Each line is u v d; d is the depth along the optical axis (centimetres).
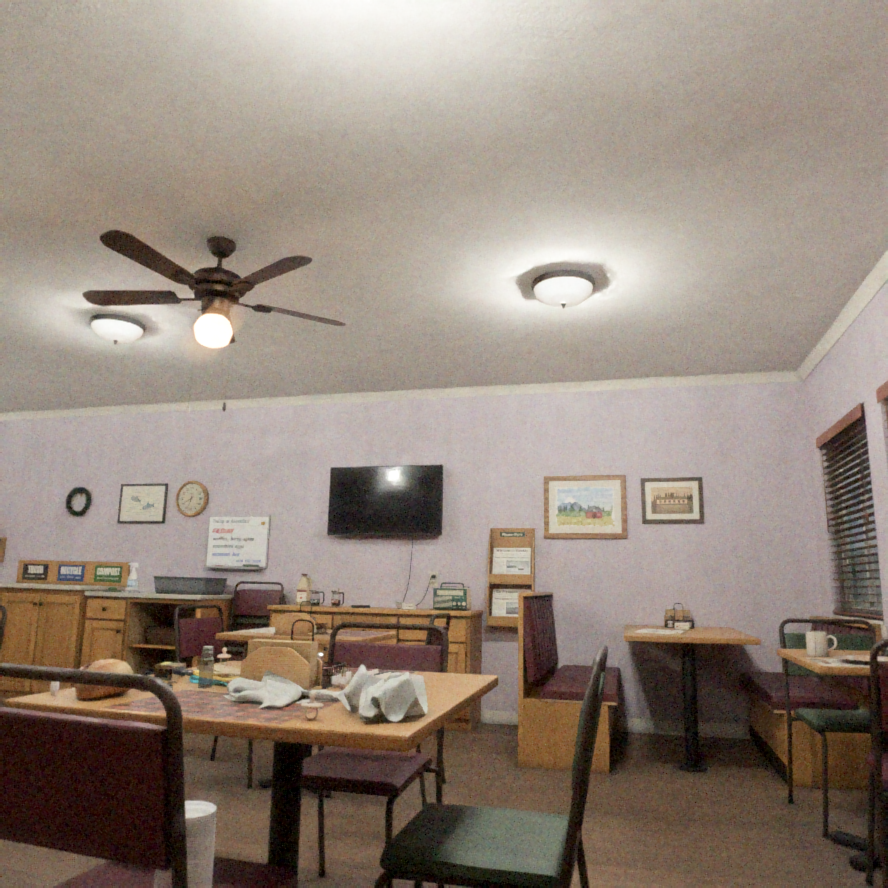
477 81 222.1
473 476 559.4
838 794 343.2
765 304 391.6
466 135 249.6
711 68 213.2
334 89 226.8
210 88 226.8
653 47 205.5
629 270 354.1
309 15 196.3
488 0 190.1
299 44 207.4
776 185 275.1
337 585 570.2
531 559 534.1
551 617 503.4
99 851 101.1
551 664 473.9
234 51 210.3
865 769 351.4
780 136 244.7
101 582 624.3
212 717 134.6
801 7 188.5
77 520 646.3
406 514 555.6
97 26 200.2
